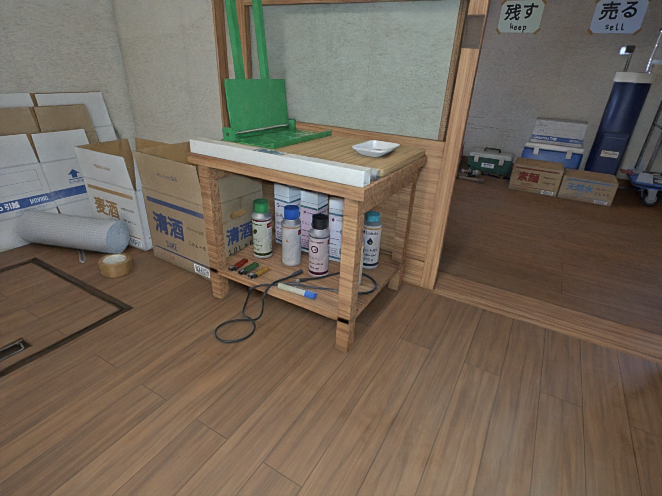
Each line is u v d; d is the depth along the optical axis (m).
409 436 0.861
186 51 1.669
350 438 0.850
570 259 1.745
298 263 1.315
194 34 1.612
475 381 1.025
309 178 0.915
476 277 1.548
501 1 2.941
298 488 0.744
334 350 1.110
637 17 2.595
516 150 3.270
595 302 1.418
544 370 1.076
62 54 1.671
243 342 1.123
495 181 2.953
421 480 0.770
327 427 0.873
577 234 2.029
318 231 1.179
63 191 1.724
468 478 0.779
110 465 0.768
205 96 1.710
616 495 0.762
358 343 1.143
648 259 1.785
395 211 1.404
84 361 1.023
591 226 2.150
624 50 2.473
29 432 0.825
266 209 1.285
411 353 1.114
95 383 0.956
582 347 1.177
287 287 1.154
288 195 1.351
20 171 1.580
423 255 1.412
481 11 1.035
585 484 0.779
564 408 0.956
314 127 1.435
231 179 1.326
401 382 1.009
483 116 3.302
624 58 2.706
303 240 1.397
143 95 1.916
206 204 1.170
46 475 0.743
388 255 1.419
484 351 1.138
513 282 1.525
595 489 0.771
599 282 1.560
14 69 1.541
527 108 3.116
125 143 1.775
